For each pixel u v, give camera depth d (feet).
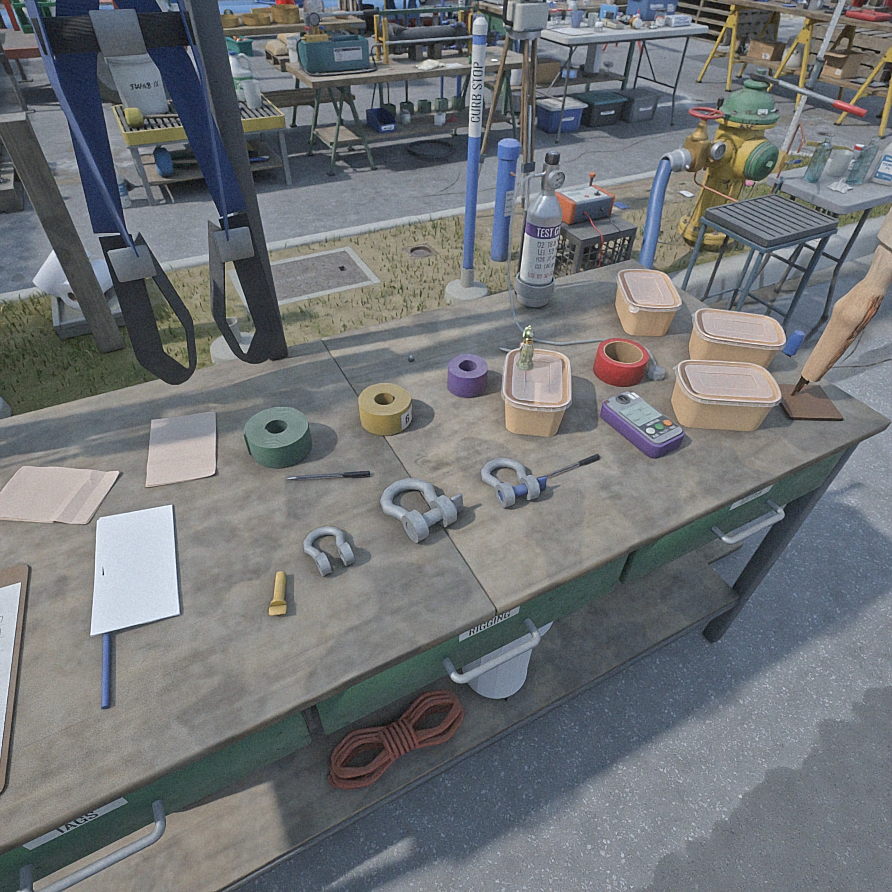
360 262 9.906
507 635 2.933
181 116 2.666
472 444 3.343
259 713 2.236
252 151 13.599
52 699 2.256
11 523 2.863
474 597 2.622
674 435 3.271
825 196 8.029
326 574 2.660
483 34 6.689
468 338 4.128
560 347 4.072
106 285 8.525
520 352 3.415
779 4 18.865
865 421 3.568
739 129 9.212
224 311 3.312
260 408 3.530
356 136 14.274
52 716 2.211
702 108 9.070
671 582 5.055
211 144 2.624
